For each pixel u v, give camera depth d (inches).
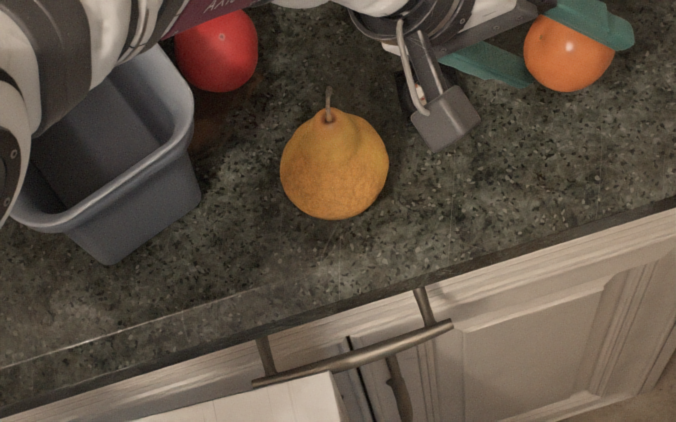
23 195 29.22
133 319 33.03
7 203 14.71
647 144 33.38
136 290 33.33
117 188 28.89
